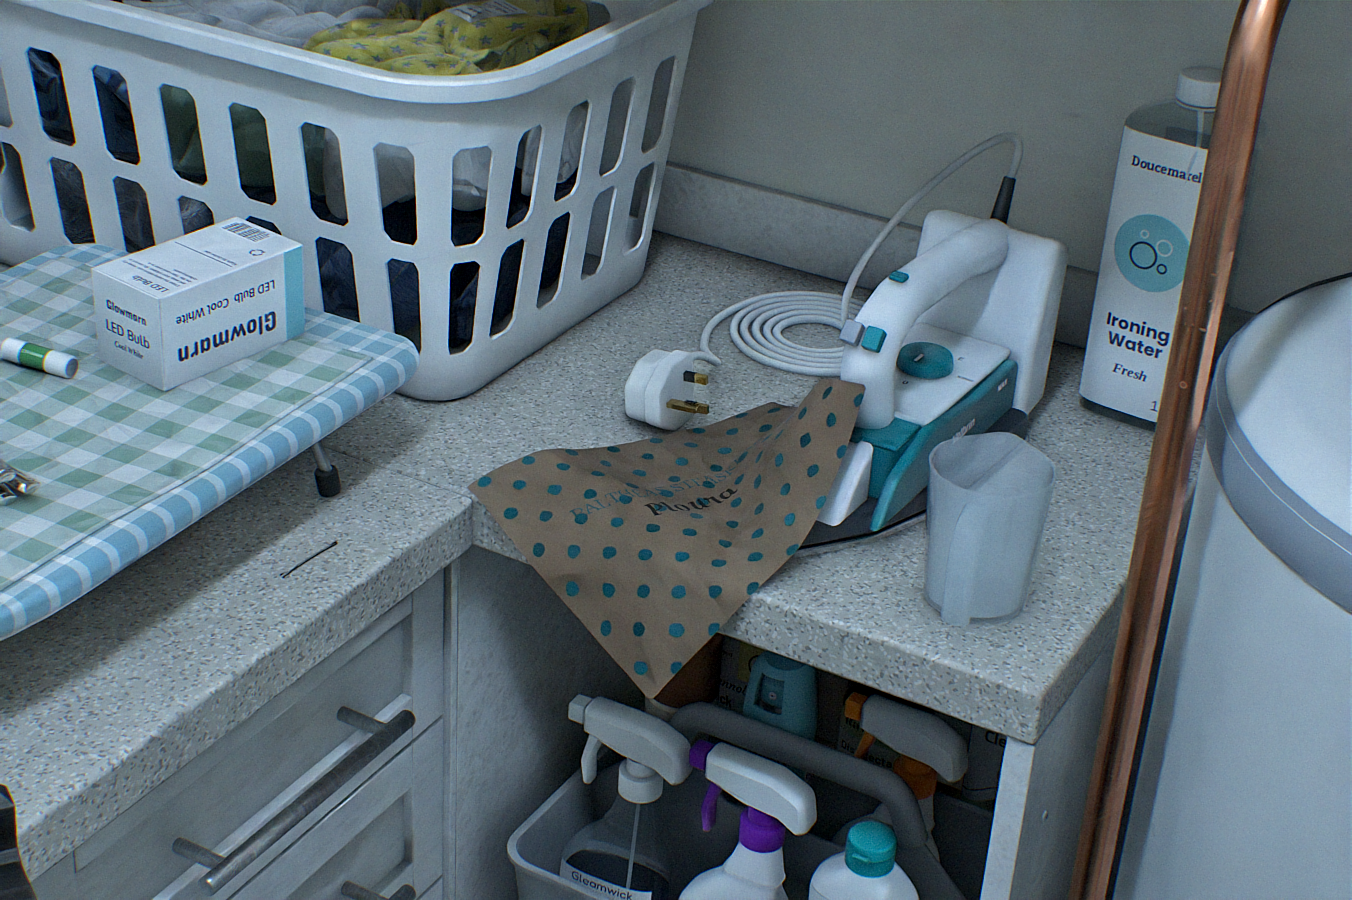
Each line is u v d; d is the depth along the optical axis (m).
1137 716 1.192
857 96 1.638
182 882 1.249
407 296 1.494
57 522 1.145
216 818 1.271
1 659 1.186
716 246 1.743
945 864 1.644
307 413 1.270
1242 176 1.035
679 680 1.593
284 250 1.322
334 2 1.562
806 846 1.552
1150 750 1.302
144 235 1.580
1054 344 1.621
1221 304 1.071
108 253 1.454
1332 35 1.442
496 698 1.524
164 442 1.228
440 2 1.551
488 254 1.424
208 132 1.440
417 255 1.406
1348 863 1.106
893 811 1.486
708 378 1.538
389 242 1.407
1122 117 1.539
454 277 1.576
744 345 1.575
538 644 1.559
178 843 1.222
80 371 1.300
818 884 1.463
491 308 1.458
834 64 1.637
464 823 1.535
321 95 1.368
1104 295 1.478
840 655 1.275
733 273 1.703
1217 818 1.193
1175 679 1.248
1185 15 1.486
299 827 1.343
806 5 1.629
